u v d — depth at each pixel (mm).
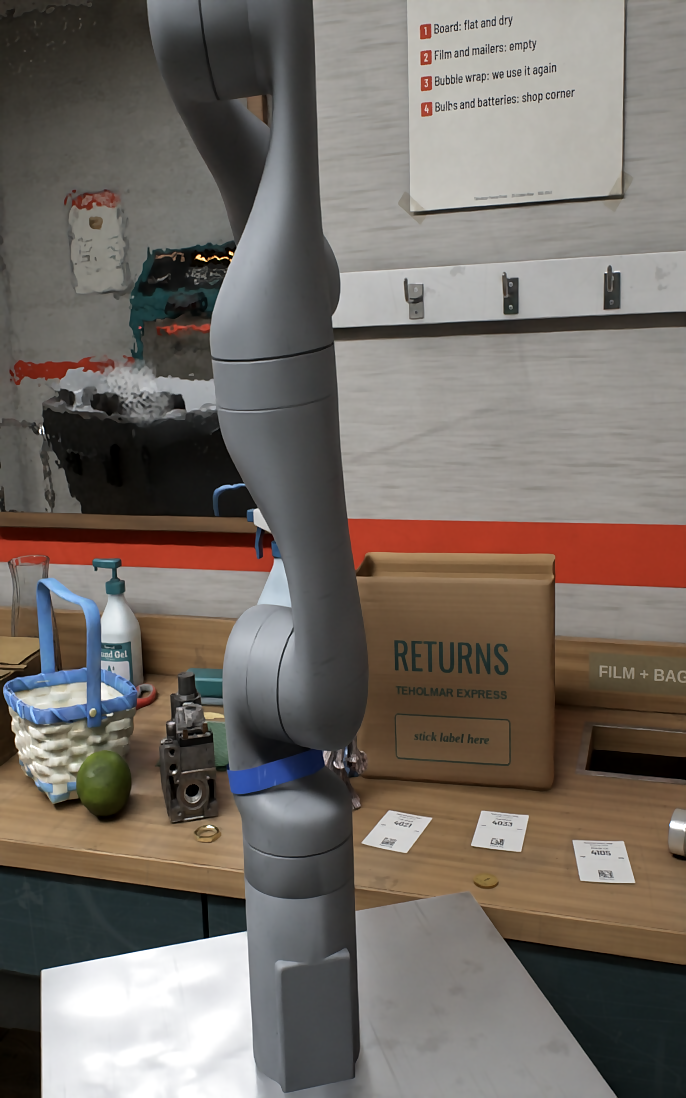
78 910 1354
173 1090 899
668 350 1547
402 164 1621
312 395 777
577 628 1663
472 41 1553
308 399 776
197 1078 910
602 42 1497
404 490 1712
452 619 1393
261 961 889
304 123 737
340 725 836
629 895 1168
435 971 1029
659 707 1624
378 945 1073
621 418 1585
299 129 734
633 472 1594
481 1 1539
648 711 1631
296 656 816
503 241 1594
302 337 765
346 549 830
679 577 1599
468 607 1384
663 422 1567
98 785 1365
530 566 1479
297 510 791
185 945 1091
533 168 1556
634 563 1616
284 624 849
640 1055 1146
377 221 1649
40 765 1419
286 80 721
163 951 1084
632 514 1605
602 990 1146
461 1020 961
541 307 1573
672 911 1136
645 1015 1136
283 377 766
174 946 1091
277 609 874
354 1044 913
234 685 854
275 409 772
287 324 759
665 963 1119
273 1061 899
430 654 1409
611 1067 1159
